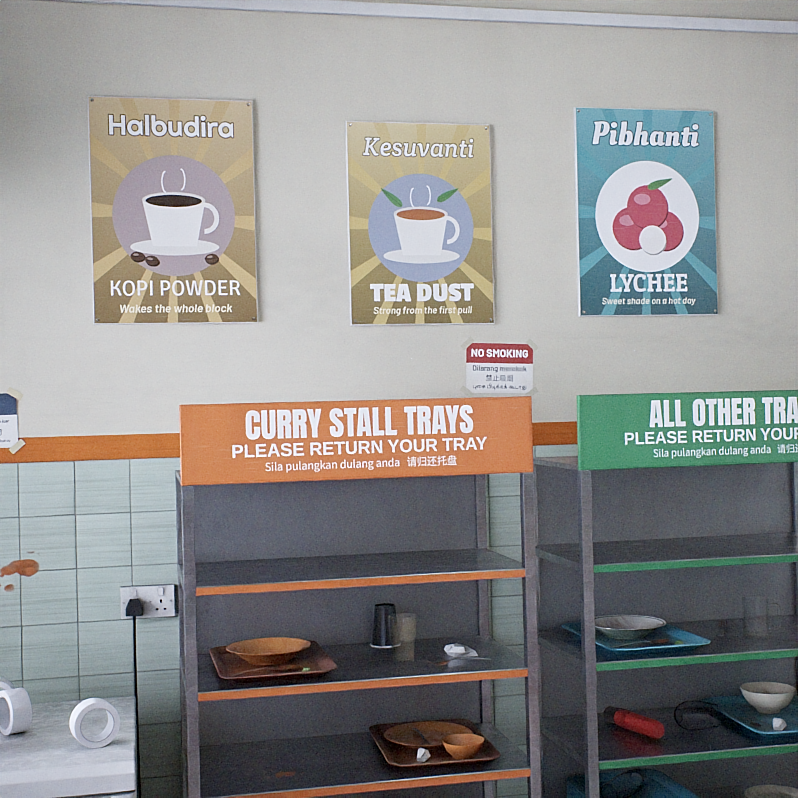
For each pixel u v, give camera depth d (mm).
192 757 2987
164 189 3439
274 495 3501
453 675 3131
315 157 3544
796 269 3873
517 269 3674
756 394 3316
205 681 3107
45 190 3381
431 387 3615
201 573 3224
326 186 3550
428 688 3596
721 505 3801
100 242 3401
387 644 3476
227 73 3491
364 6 3556
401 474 3103
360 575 3113
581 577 3220
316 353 3541
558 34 3706
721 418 3294
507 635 3656
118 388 3420
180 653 3424
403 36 3603
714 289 3800
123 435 3422
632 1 3759
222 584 3017
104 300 3402
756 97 3847
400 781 3099
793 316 3870
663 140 3766
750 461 3312
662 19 3757
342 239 3560
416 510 3591
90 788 2698
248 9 3491
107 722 3078
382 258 3573
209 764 3271
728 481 3807
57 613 3377
